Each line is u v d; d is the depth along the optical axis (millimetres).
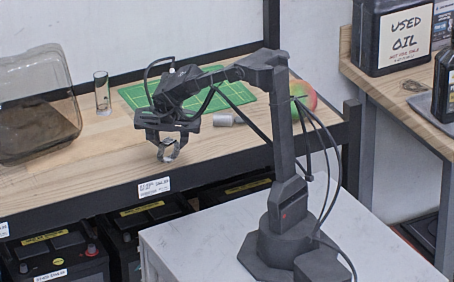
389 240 2466
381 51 3142
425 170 3658
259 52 2270
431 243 3510
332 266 2305
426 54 3227
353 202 2592
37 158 2682
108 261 2713
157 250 2454
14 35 2804
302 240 2343
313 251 2349
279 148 2284
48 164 2659
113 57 2957
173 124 2568
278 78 2218
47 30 2838
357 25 3168
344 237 2479
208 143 2731
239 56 3112
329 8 3194
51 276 2661
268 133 2764
